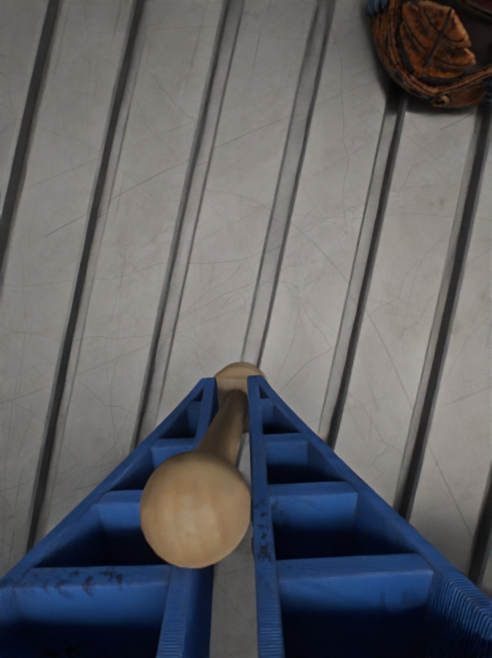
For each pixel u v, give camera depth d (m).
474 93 0.187
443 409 0.217
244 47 0.215
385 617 0.056
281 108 0.215
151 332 0.218
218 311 0.217
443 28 0.156
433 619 0.055
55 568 0.056
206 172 0.217
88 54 0.216
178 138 0.216
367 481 0.218
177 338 0.218
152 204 0.217
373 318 0.217
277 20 0.214
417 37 0.166
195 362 0.218
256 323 0.229
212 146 0.217
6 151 0.217
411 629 0.057
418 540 0.058
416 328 0.217
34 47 0.216
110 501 0.069
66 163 0.217
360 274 0.228
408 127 0.215
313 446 0.081
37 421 0.219
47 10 0.217
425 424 0.221
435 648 0.056
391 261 0.216
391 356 0.217
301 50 0.215
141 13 0.227
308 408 0.218
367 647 0.058
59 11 0.227
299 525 0.070
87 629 0.056
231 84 0.215
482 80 0.176
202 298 0.217
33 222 0.217
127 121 0.216
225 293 0.217
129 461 0.078
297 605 0.055
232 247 0.217
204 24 0.215
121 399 0.219
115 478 0.074
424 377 0.229
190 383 0.218
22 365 0.219
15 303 0.218
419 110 0.215
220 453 0.059
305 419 0.218
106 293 0.218
